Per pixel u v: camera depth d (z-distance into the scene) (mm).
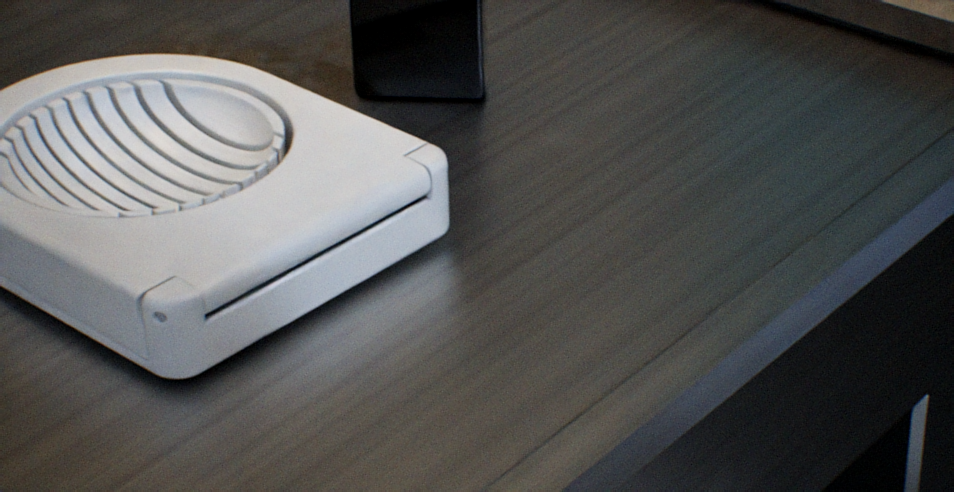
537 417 505
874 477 686
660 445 472
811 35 666
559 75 648
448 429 501
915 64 649
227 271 515
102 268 516
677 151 608
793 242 567
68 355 530
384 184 547
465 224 577
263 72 599
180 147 592
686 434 478
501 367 522
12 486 487
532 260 562
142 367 525
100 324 524
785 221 575
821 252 528
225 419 506
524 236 572
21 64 660
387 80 633
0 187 549
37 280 536
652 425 473
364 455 494
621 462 464
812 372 518
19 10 692
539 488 454
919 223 544
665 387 483
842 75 644
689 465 484
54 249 525
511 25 676
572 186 593
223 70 600
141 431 503
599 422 472
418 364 524
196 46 667
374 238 546
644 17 679
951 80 640
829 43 662
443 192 560
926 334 564
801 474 532
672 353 494
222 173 581
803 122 620
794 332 506
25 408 512
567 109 630
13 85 595
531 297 547
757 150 607
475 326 537
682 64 652
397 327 537
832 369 526
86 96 596
